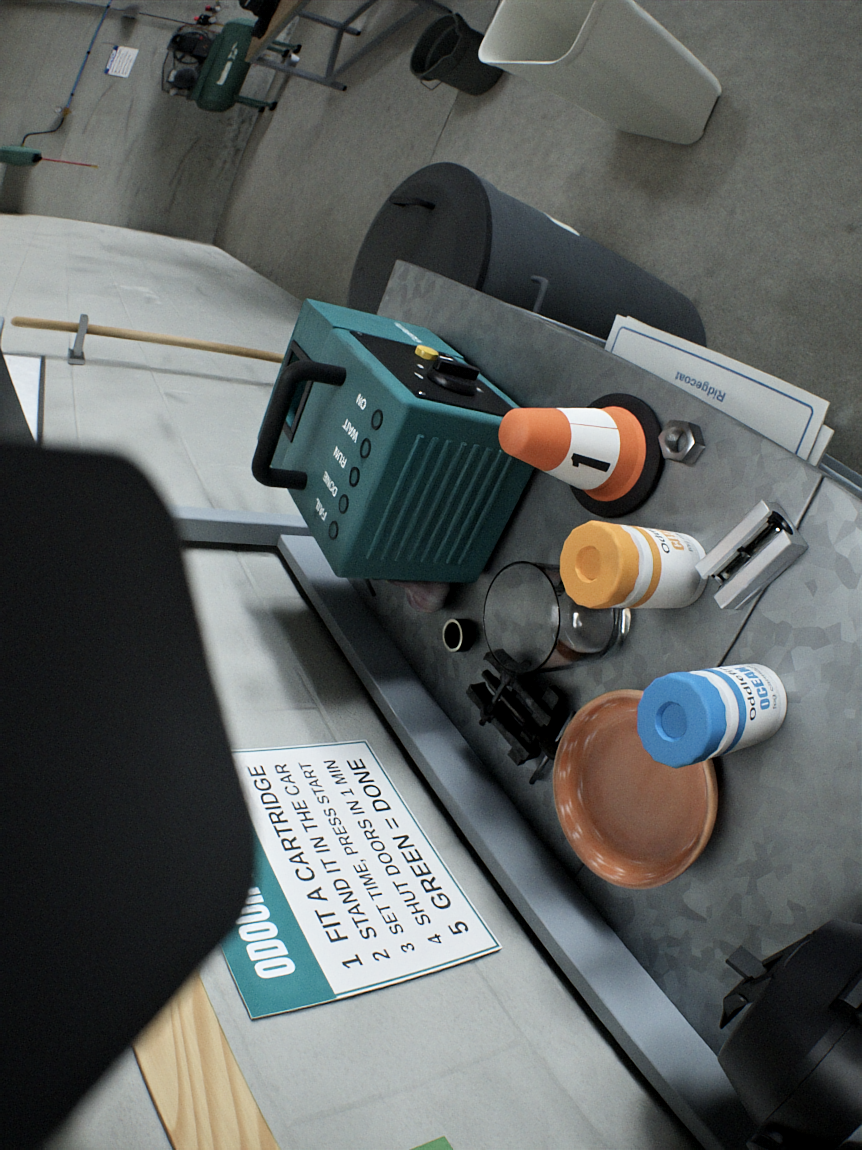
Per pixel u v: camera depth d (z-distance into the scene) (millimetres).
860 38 1026
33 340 1455
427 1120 363
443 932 515
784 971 296
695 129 1420
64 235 3318
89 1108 283
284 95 4003
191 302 2433
